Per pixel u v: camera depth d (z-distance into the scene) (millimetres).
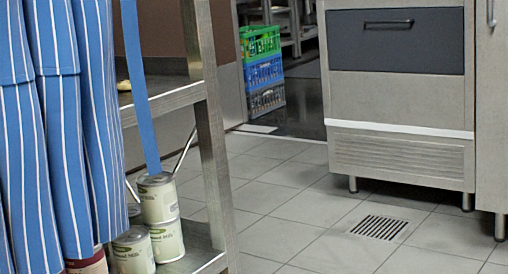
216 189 1128
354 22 2256
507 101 1811
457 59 2061
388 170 2365
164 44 3205
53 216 767
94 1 784
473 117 2085
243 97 3857
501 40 1770
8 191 734
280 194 2669
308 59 5926
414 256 2023
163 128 3260
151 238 1129
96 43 797
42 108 760
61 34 737
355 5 2231
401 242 2128
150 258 1091
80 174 785
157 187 1094
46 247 759
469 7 1983
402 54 2178
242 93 3845
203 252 1169
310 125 3677
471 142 2128
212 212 1153
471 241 2081
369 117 2333
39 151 733
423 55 2131
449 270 1913
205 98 1075
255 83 3927
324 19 2327
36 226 751
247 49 3854
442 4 2035
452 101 2114
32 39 737
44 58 739
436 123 2174
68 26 739
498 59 1791
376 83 2273
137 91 857
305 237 2242
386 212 2380
